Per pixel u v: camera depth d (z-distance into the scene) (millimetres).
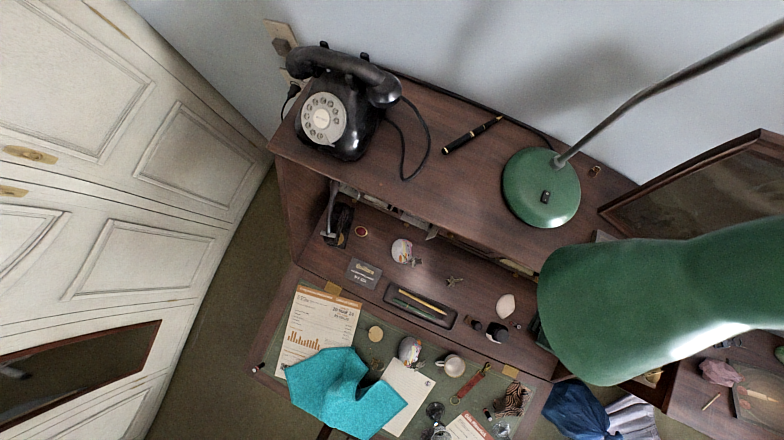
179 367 1372
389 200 398
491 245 383
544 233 385
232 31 508
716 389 624
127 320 921
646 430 1218
